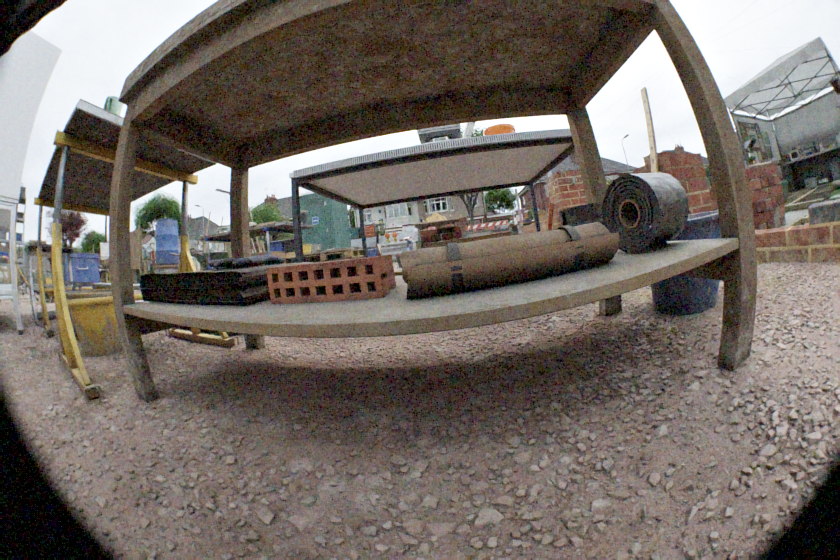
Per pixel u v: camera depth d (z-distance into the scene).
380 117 0.814
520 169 2.085
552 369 0.494
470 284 0.354
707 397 0.202
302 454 0.279
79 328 0.286
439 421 0.382
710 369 0.255
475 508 0.181
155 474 0.104
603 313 0.719
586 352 0.526
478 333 0.825
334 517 0.160
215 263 0.437
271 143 0.833
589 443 0.243
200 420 0.288
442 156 1.436
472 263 0.346
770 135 2.955
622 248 0.417
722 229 0.274
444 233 2.705
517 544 0.116
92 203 0.680
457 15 0.466
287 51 0.472
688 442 0.152
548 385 0.434
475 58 0.626
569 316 0.810
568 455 0.235
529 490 0.193
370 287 0.420
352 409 0.433
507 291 0.322
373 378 0.576
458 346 0.742
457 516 0.172
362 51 0.541
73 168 0.358
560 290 0.270
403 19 0.461
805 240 0.292
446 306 0.293
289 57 0.493
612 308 0.707
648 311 0.627
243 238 0.807
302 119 0.789
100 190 0.617
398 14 0.444
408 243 6.874
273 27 0.316
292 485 0.201
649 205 0.348
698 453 0.125
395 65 0.619
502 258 0.345
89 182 0.505
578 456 0.225
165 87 0.330
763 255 0.514
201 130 0.626
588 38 0.529
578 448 0.238
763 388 0.126
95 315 0.365
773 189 0.705
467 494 0.205
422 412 0.416
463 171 1.947
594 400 0.338
